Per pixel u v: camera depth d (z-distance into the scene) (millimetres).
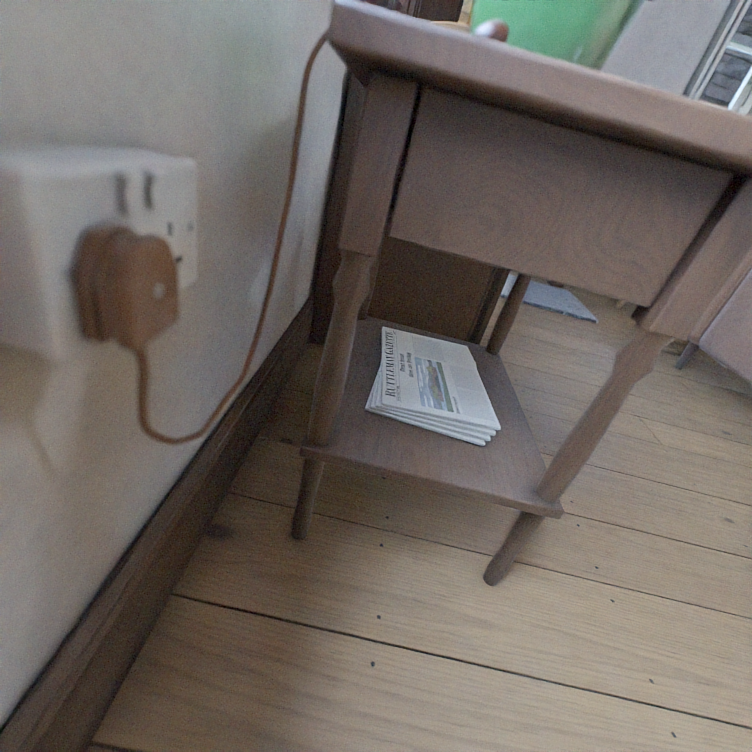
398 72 308
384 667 505
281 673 474
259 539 613
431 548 673
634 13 336
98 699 382
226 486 659
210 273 426
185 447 498
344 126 904
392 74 314
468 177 353
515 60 275
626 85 276
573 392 1334
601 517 840
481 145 340
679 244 364
